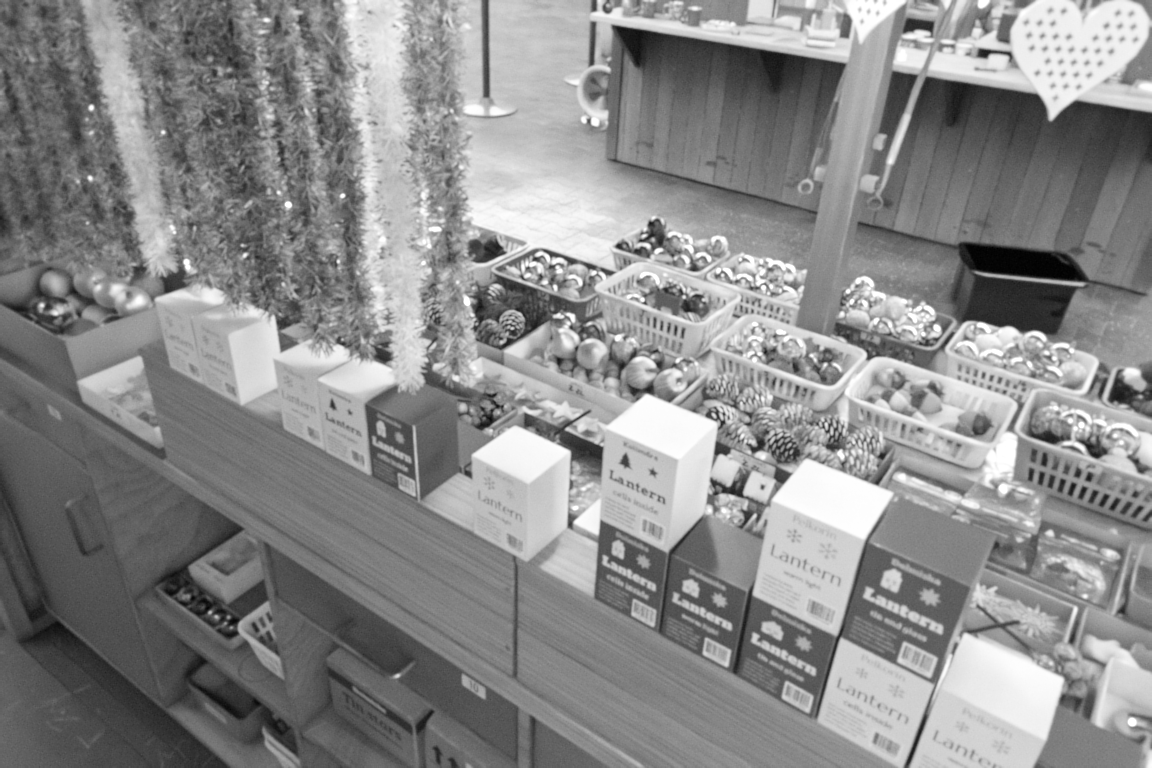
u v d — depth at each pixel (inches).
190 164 41.06
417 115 58.76
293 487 46.03
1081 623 43.63
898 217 193.02
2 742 78.97
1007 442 59.45
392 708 57.19
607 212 198.23
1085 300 168.53
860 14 39.70
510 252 80.93
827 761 31.07
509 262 75.88
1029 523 48.38
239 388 44.99
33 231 53.65
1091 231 172.34
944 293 168.67
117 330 59.99
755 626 30.32
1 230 55.64
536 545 36.68
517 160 227.43
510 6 431.89
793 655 29.79
